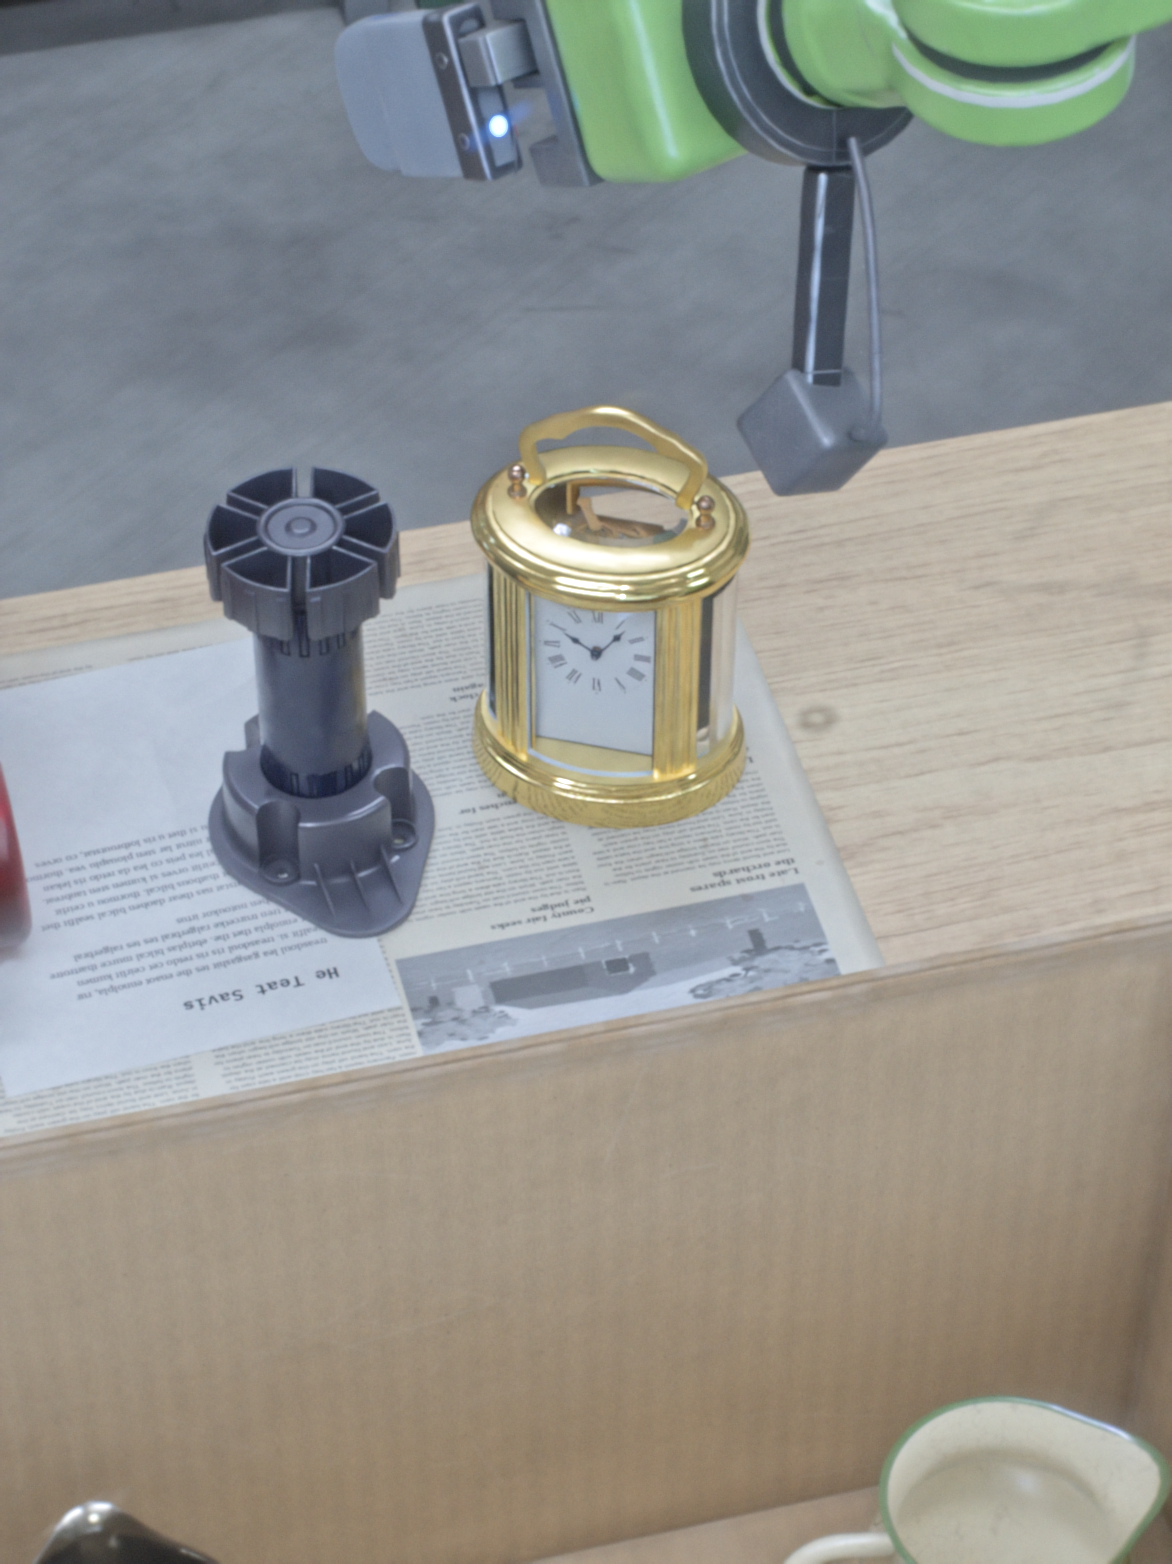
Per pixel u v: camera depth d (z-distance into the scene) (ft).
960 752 4.405
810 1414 3.592
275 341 9.335
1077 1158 3.429
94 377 9.242
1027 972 3.241
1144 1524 3.352
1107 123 9.946
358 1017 4.129
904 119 3.106
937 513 4.685
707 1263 3.395
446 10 3.120
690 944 4.202
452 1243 3.290
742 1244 3.389
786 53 3.014
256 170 9.805
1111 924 3.241
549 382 9.230
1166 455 4.759
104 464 9.025
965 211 9.690
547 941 4.204
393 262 9.546
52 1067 4.079
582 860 4.287
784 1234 3.394
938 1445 3.447
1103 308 9.426
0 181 9.773
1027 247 9.591
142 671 4.492
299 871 4.250
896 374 9.252
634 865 4.282
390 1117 3.163
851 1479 3.683
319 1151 3.169
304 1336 3.330
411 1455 3.483
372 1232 3.254
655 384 9.225
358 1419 3.428
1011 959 3.227
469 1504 3.555
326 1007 4.137
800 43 2.983
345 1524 3.529
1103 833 4.317
